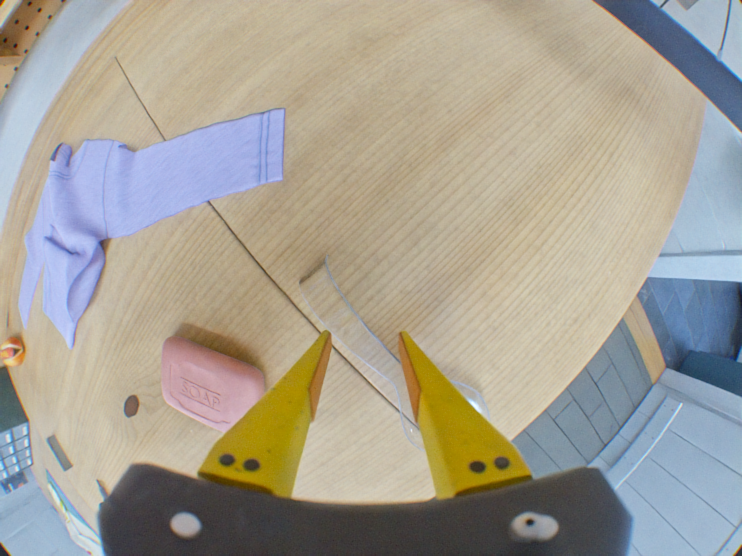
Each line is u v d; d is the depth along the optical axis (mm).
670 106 174
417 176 196
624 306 188
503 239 193
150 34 209
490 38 189
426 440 87
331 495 205
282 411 84
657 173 181
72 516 258
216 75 203
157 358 211
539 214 191
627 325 1055
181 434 212
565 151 188
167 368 181
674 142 177
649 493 575
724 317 976
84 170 213
